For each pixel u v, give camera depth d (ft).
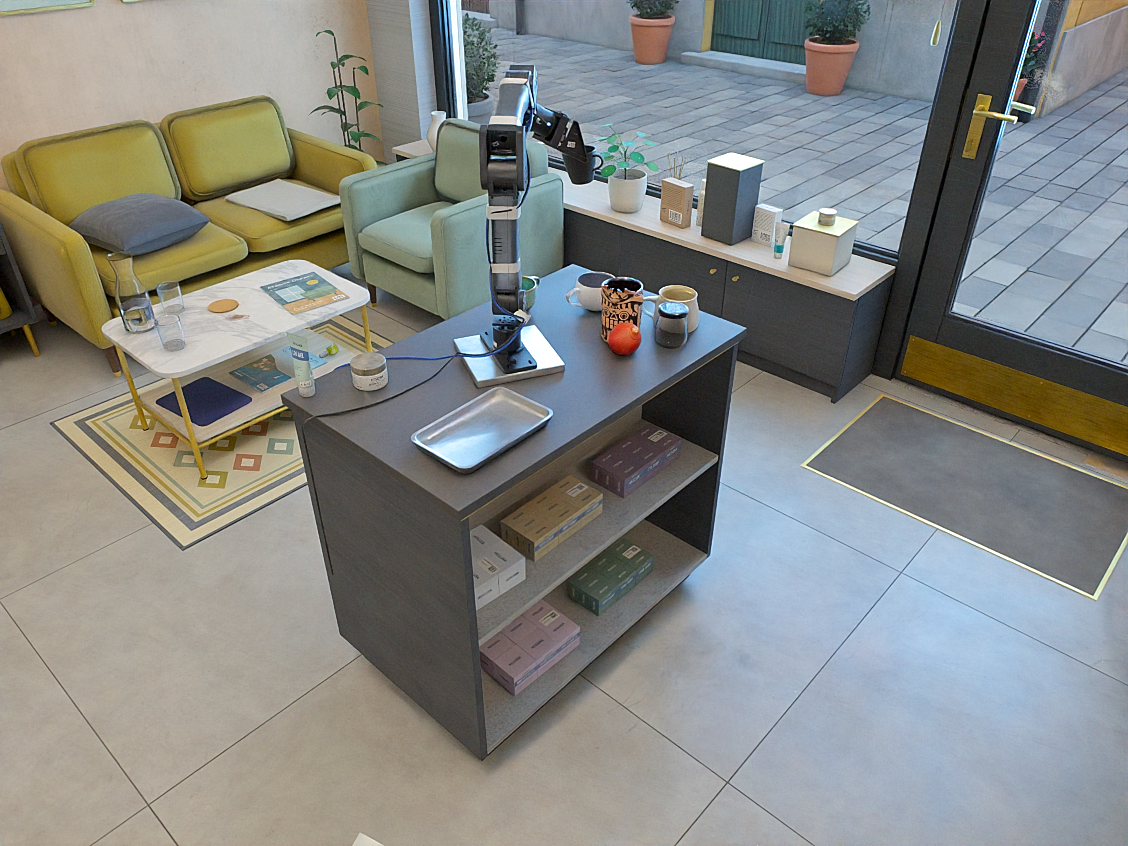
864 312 9.989
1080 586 7.833
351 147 14.052
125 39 11.715
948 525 8.541
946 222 9.624
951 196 9.469
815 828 5.904
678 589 7.817
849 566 8.070
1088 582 7.876
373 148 15.374
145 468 9.319
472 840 5.831
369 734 6.531
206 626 7.440
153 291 10.916
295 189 12.606
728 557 8.172
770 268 10.177
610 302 6.085
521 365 5.833
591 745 6.451
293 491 8.989
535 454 5.127
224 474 9.230
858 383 10.816
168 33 12.093
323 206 12.061
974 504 8.816
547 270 12.168
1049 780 6.211
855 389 10.728
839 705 6.755
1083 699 6.805
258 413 9.406
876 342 10.727
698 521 7.630
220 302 9.599
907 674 7.010
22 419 10.149
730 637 7.339
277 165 12.988
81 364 11.238
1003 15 8.411
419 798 6.089
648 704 6.762
